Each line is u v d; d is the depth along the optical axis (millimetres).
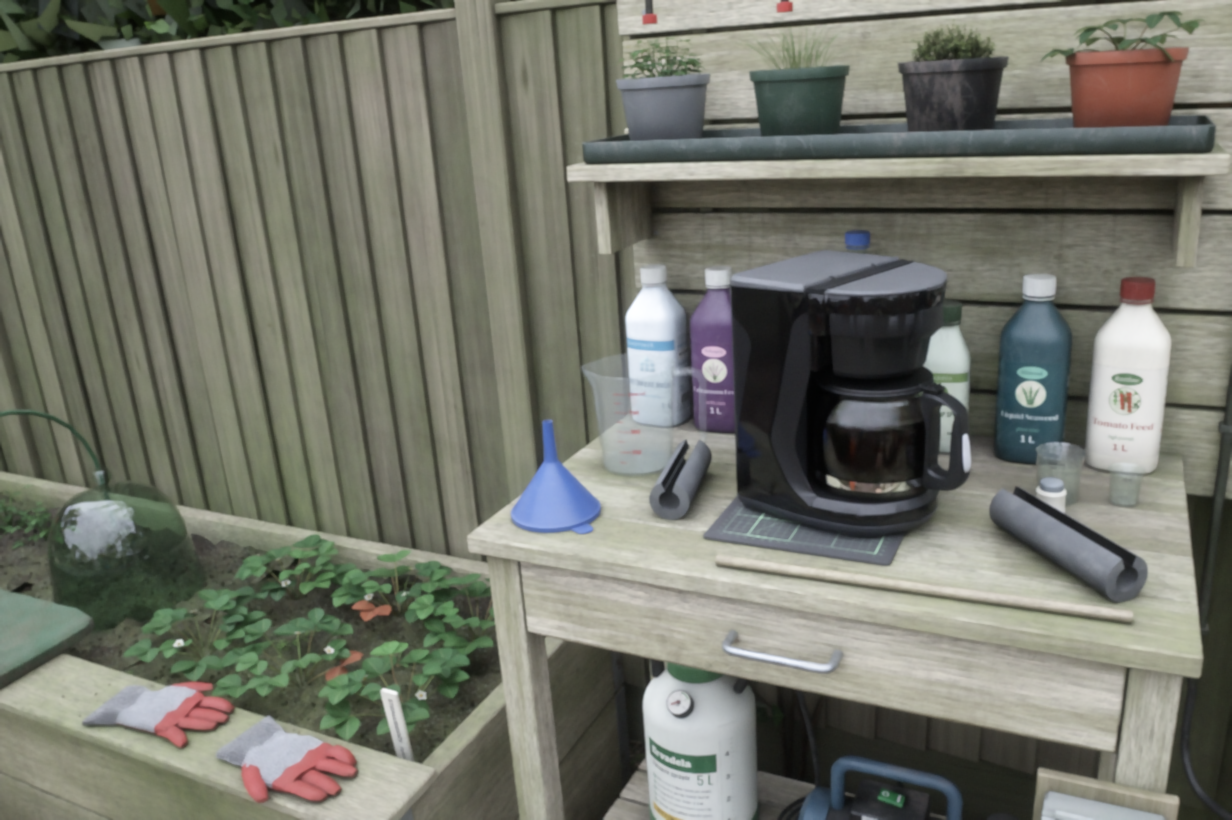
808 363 1106
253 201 2154
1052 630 946
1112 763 1442
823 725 1933
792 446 1156
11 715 1745
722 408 1493
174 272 2347
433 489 2187
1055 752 1744
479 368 2028
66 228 2459
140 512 2234
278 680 1649
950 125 1179
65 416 2707
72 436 2724
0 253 2617
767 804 1658
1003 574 1054
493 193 1862
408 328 2075
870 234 1413
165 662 1878
